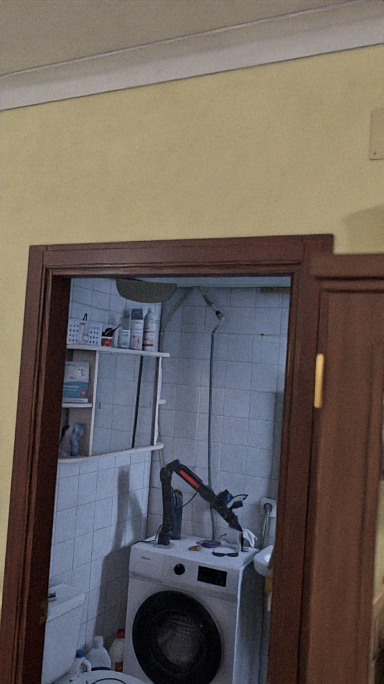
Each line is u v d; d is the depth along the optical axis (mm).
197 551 3159
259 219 1477
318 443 1367
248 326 3419
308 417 1377
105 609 3296
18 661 1724
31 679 1752
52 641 2620
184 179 1580
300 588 1360
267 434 3328
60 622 2652
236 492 3388
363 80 1384
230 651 2913
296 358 1403
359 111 1383
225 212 1520
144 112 1649
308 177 1428
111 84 1697
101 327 2898
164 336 3660
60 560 2948
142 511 3586
